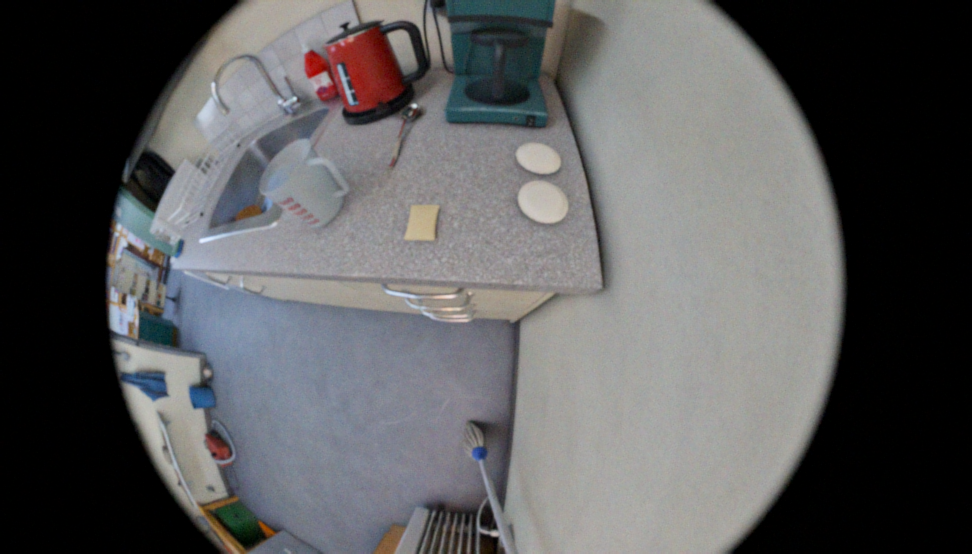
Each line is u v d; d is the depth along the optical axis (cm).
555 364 50.2
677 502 7.3
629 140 21.0
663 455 12.2
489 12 14.5
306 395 106.5
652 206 18.9
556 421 43.2
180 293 128.6
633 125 19.3
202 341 112.8
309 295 79.5
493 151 34.0
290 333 116.6
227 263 30.8
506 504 77.4
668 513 7.3
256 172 51.7
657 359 17.4
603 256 31.2
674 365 14.7
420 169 33.3
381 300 73.9
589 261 28.8
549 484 37.4
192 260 32.4
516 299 57.7
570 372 40.5
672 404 13.6
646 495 11.4
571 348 41.7
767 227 5.3
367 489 91.1
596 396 28.7
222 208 40.1
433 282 30.0
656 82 12.2
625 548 8.6
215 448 67.2
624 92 18.7
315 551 58.9
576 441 31.5
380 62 26.6
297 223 31.8
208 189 38.5
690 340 13.2
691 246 13.7
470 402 106.9
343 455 97.1
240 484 72.7
